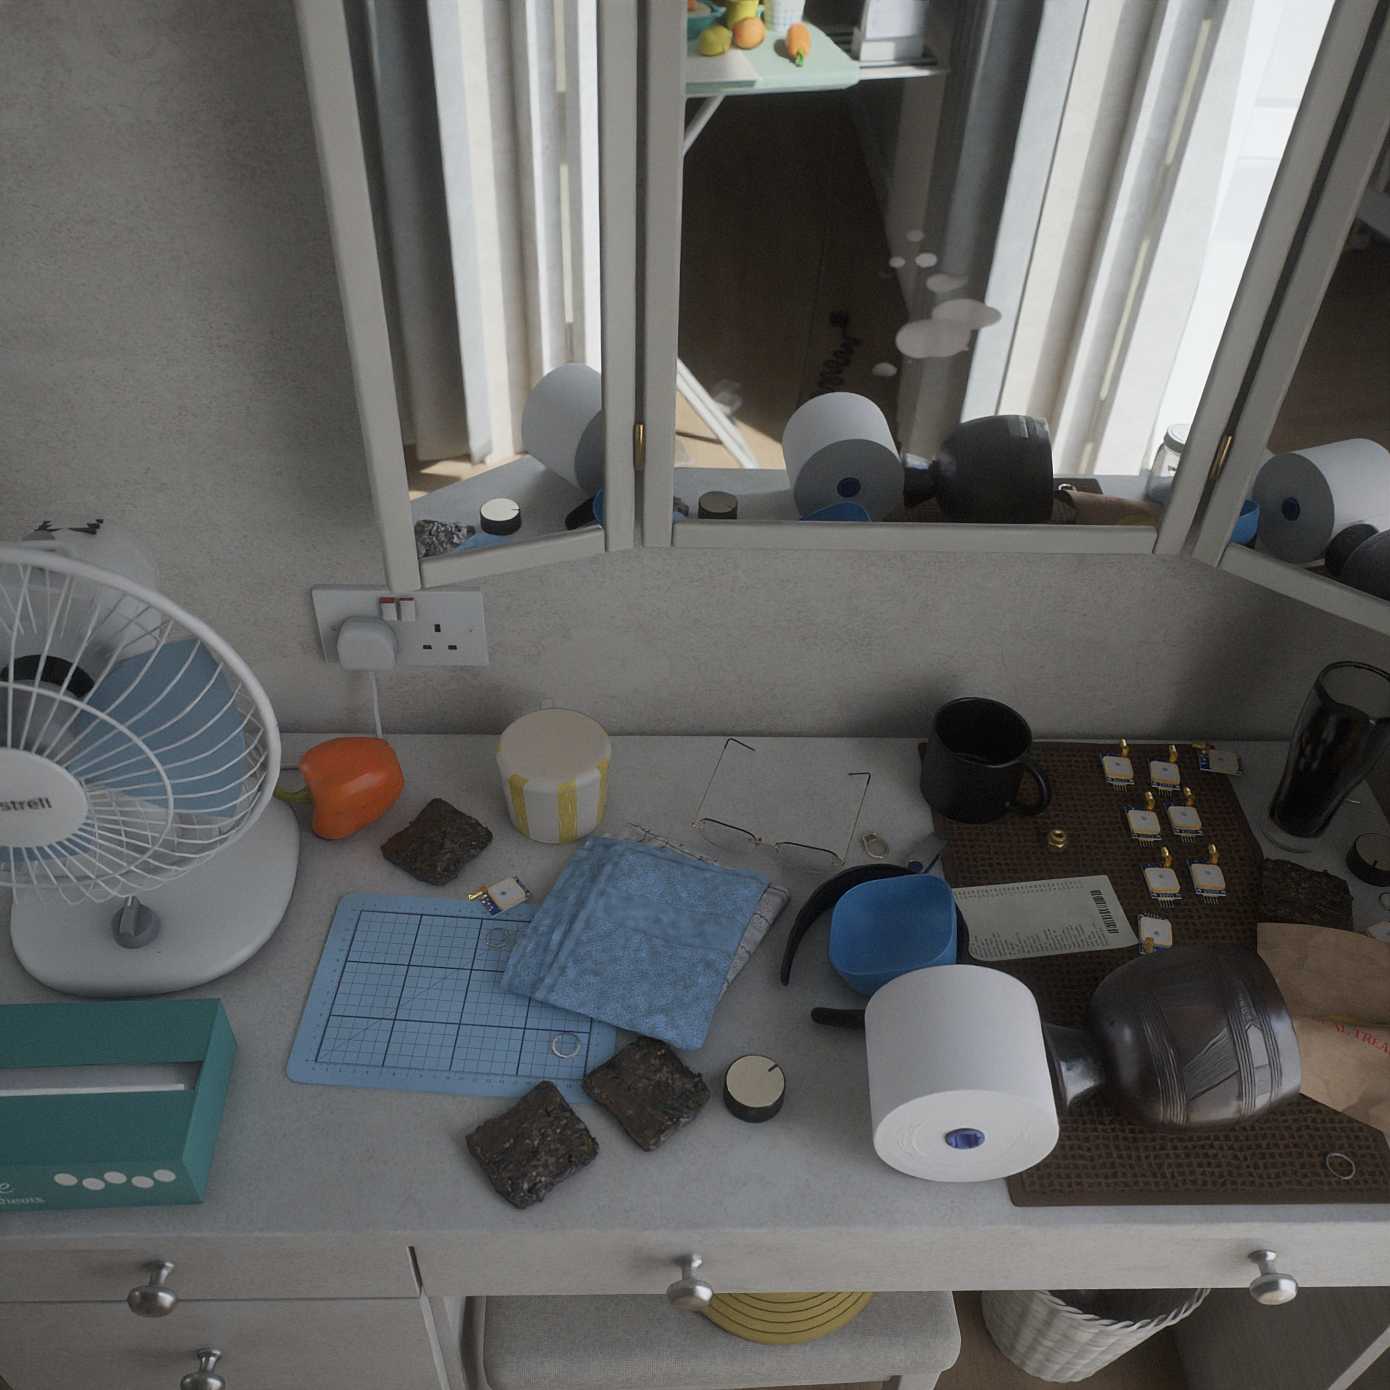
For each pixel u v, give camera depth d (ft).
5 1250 3.033
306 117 2.856
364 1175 3.015
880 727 4.179
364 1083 3.176
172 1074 3.029
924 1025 2.925
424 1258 3.120
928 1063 2.854
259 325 3.184
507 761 3.623
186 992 3.351
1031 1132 2.892
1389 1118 3.197
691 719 4.132
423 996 3.361
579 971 3.321
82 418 3.345
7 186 2.940
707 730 4.167
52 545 2.678
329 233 3.033
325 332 3.201
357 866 3.670
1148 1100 2.951
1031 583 3.795
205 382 3.285
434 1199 2.980
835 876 3.547
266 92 2.818
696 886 3.541
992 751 4.000
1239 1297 4.655
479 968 3.429
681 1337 3.728
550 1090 3.139
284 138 2.885
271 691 4.003
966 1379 5.076
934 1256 3.187
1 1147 2.818
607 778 3.719
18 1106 2.888
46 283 3.097
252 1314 3.311
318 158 2.916
